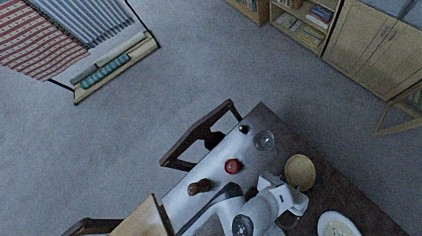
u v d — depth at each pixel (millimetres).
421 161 1095
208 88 1748
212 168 707
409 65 1088
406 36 1006
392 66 1207
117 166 1207
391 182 1036
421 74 1040
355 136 1300
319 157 712
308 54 1978
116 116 1522
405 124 918
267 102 1608
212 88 1746
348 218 536
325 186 628
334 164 1172
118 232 528
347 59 1566
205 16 2572
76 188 1082
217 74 1868
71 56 1428
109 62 1972
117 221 577
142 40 2229
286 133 808
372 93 1553
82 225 460
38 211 967
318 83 1705
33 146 1289
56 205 998
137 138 1376
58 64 1353
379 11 1066
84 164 1205
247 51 2076
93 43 1590
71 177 1133
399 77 1204
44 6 1133
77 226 453
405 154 1147
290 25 2205
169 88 1754
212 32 2332
